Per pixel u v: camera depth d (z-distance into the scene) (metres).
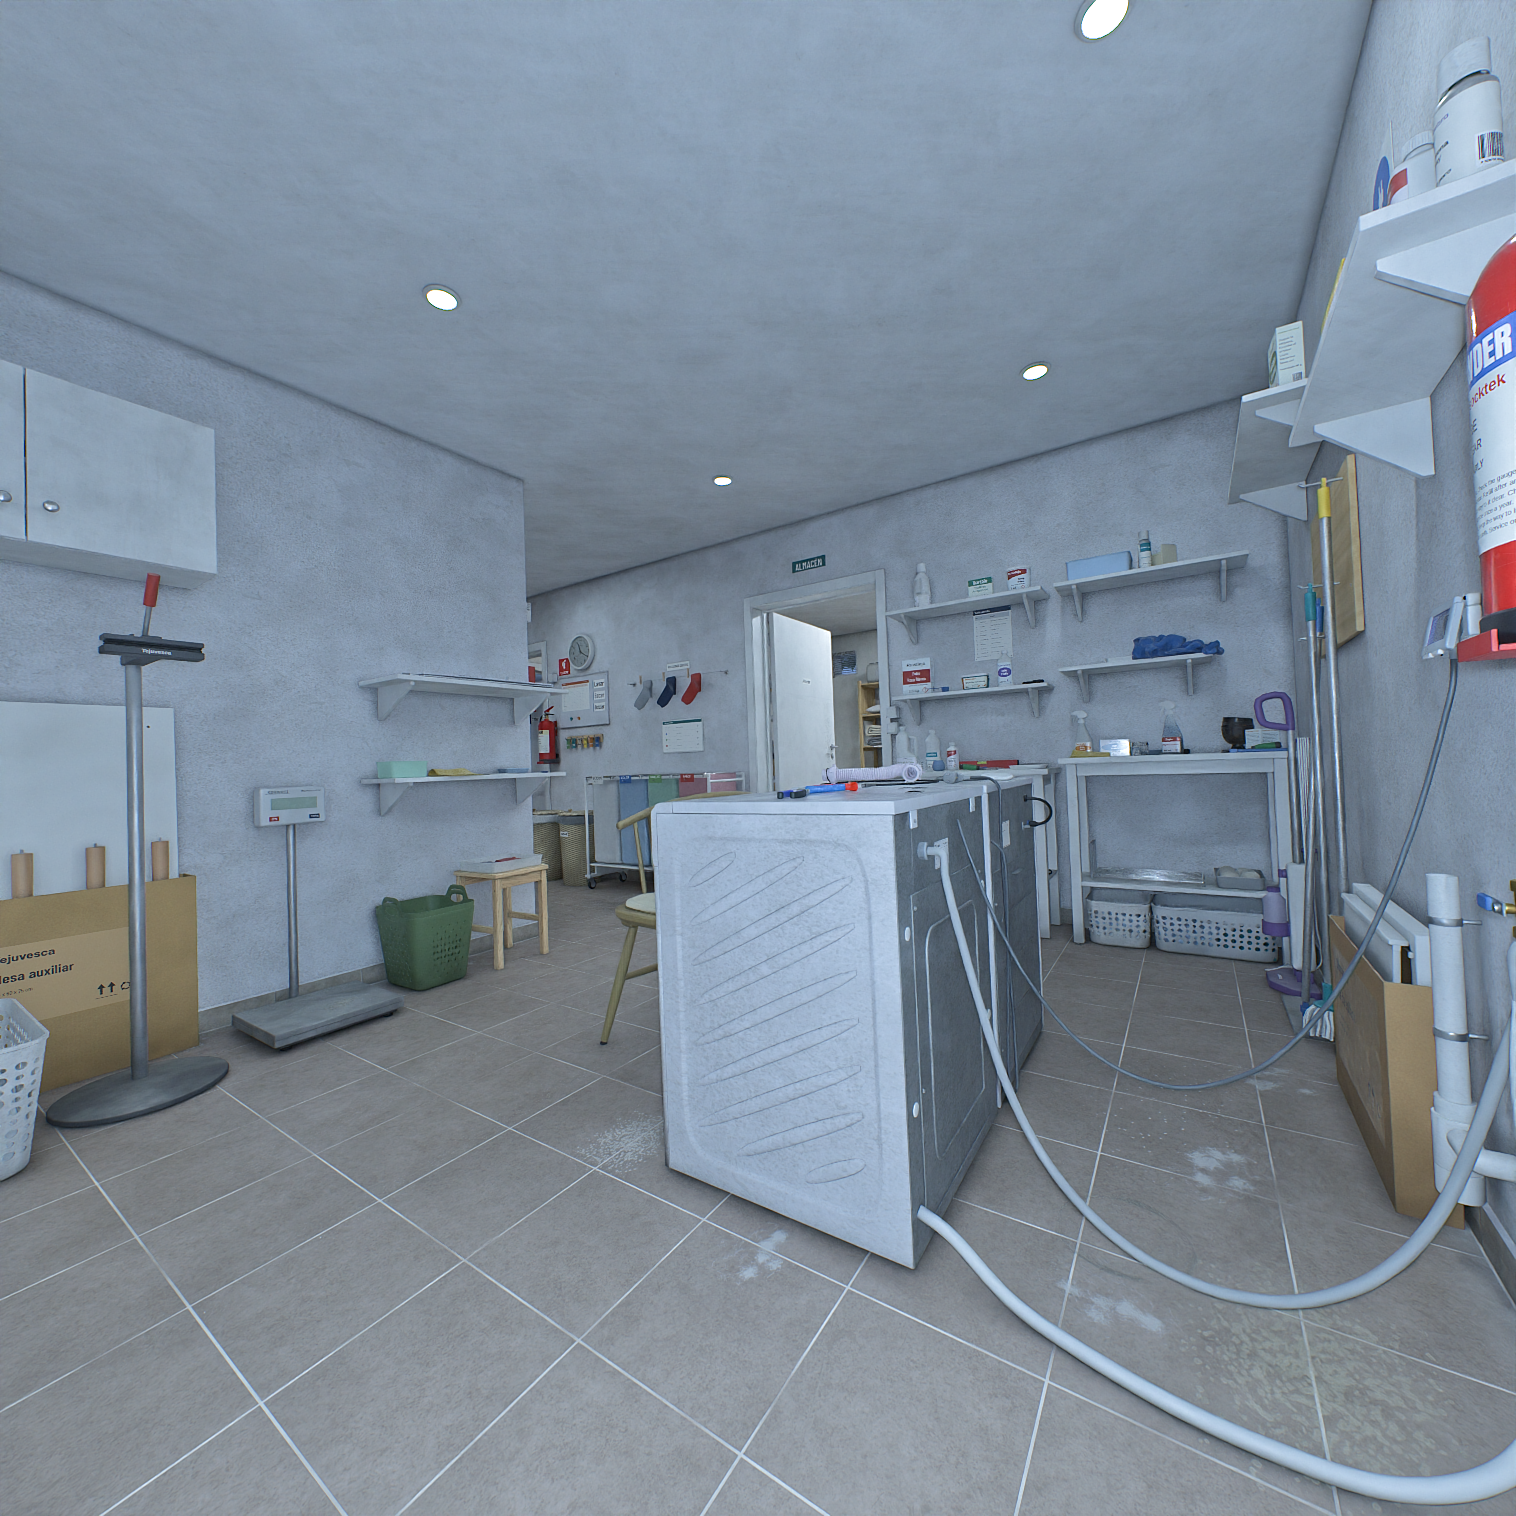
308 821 2.616
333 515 2.840
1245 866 3.062
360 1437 0.901
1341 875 1.831
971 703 3.781
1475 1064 1.178
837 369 2.734
